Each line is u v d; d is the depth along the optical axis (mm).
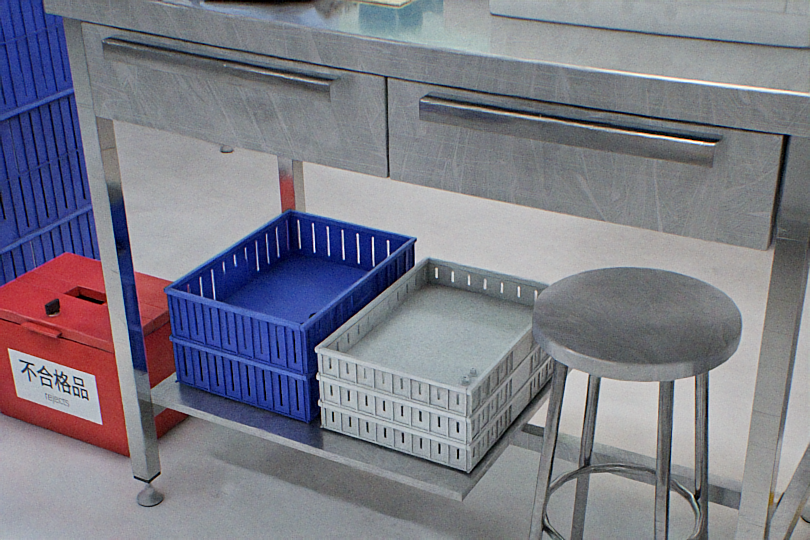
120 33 1842
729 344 1662
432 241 3267
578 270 3101
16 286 2494
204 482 2340
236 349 2120
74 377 2390
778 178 1450
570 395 2590
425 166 1670
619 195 1547
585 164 1553
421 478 1969
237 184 3620
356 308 2170
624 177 1534
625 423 2493
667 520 1745
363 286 2184
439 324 2187
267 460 2400
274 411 2137
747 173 1458
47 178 2697
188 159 3792
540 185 1596
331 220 2393
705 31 1574
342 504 2273
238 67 1718
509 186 1619
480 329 2169
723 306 1748
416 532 2197
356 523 2223
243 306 2276
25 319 2391
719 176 1475
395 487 2316
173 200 3519
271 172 3700
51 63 2646
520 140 1584
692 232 1520
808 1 1503
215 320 2123
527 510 2248
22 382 2474
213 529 2214
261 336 2176
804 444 2416
